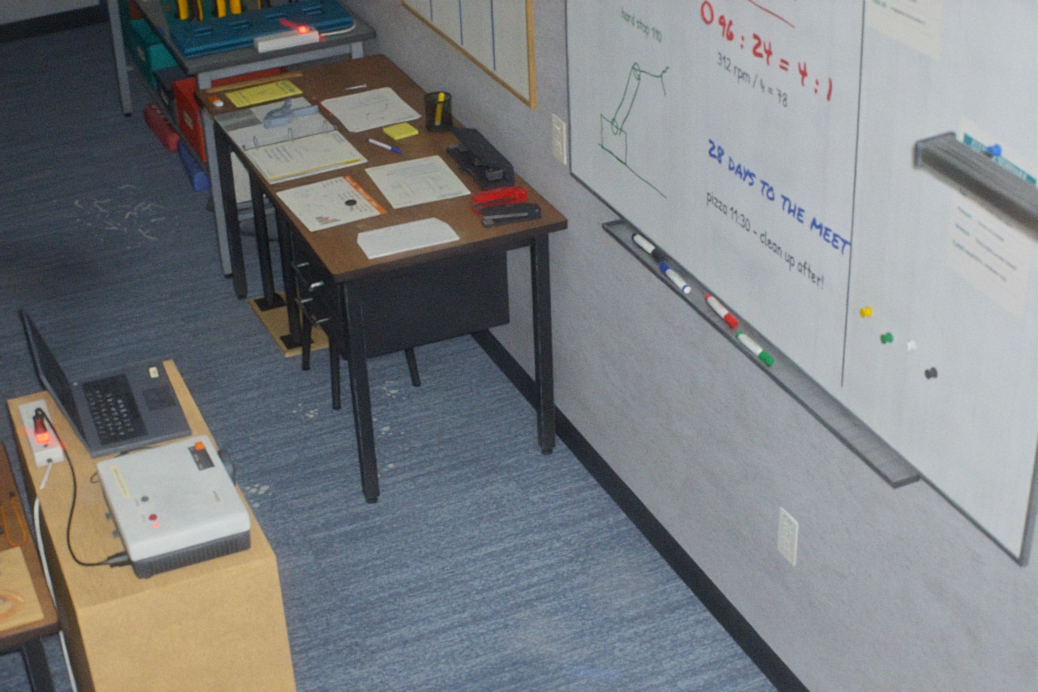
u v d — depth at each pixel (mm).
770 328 3487
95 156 6762
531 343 4881
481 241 4307
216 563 3078
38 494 3288
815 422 3430
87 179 6566
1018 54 2513
